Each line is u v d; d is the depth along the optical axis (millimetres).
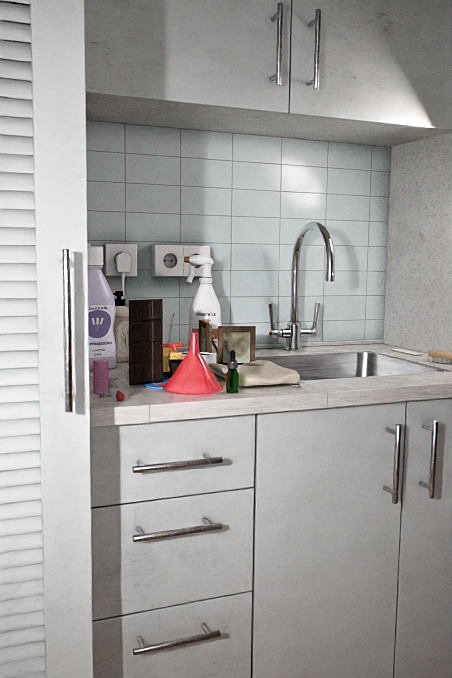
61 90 961
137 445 1196
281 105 1488
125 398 1218
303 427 1320
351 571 1406
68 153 975
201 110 1538
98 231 1707
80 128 977
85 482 1044
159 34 1369
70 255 994
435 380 1442
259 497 1302
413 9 1583
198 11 1393
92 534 1184
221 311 1859
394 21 1568
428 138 1842
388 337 2047
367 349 1922
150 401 1196
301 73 1496
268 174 1862
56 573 1044
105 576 1203
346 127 1715
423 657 1510
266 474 1301
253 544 1319
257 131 1785
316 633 1391
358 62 1546
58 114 963
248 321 1894
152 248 1747
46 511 1027
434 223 1830
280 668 1368
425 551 1474
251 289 1885
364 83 1558
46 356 998
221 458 1214
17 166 955
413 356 1795
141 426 1194
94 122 1670
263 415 1283
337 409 1344
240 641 1325
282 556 1338
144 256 1759
